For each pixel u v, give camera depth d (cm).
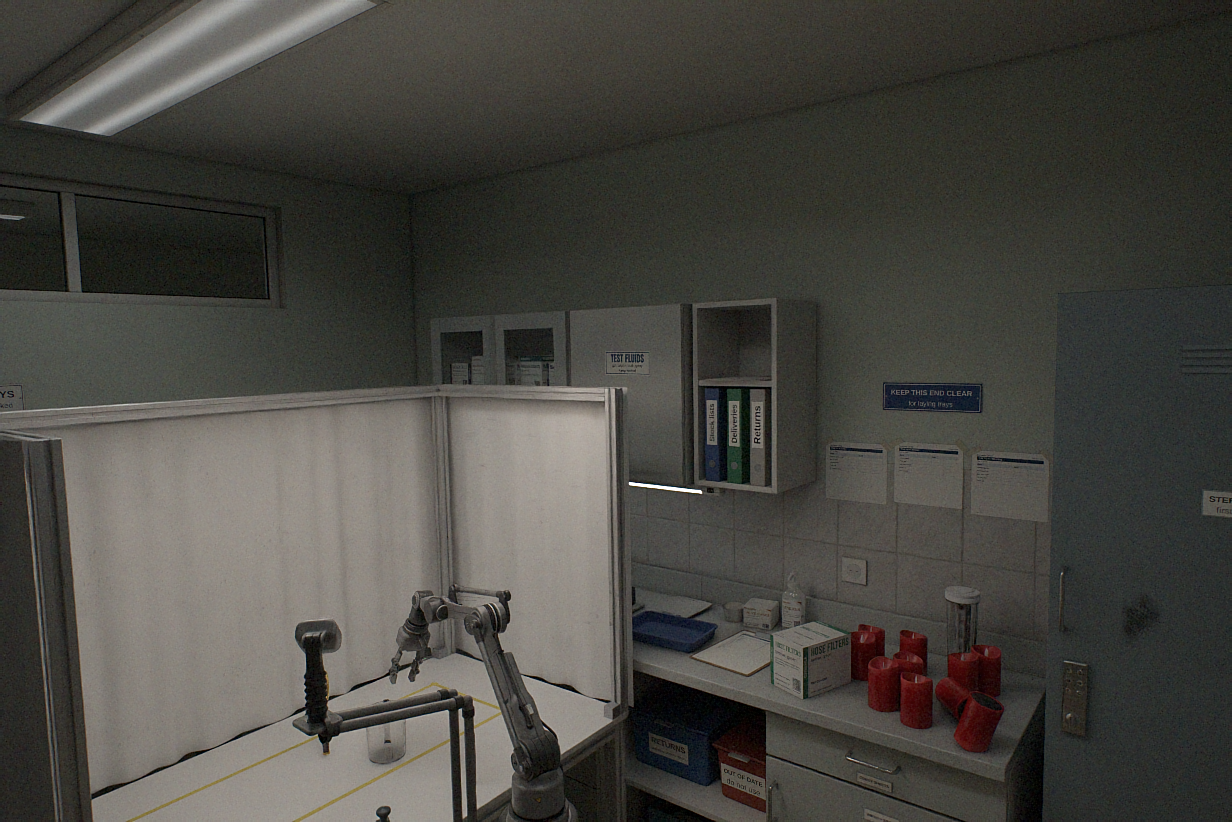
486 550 278.3
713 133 284.8
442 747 222.2
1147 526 167.2
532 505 264.3
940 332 240.8
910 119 241.3
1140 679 170.3
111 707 204.5
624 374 275.7
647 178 304.6
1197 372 159.5
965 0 183.1
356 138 290.6
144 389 303.0
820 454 268.7
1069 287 218.3
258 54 190.6
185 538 217.4
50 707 121.1
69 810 121.6
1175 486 163.6
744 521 289.5
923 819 197.0
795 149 265.6
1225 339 156.5
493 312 365.1
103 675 203.2
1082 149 213.7
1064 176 216.9
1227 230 195.8
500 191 355.9
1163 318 162.6
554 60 216.0
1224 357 156.8
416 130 281.6
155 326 305.2
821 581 272.1
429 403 285.0
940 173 237.1
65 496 119.6
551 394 247.7
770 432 250.7
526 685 262.1
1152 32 202.0
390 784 203.7
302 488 245.2
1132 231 208.1
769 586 285.1
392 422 272.6
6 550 122.0
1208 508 160.2
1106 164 210.6
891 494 254.3
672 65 221.6
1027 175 222.5
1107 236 211.7
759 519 285.5
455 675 271.3
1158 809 170.1
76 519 196.7
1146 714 170.1
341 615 256.8
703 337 263.4
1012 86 223.1
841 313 260.0
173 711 216.2
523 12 184.8
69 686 121.6
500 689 163.0
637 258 310.7
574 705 246.7
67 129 249.1
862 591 263.1
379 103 250.3
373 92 239.6
